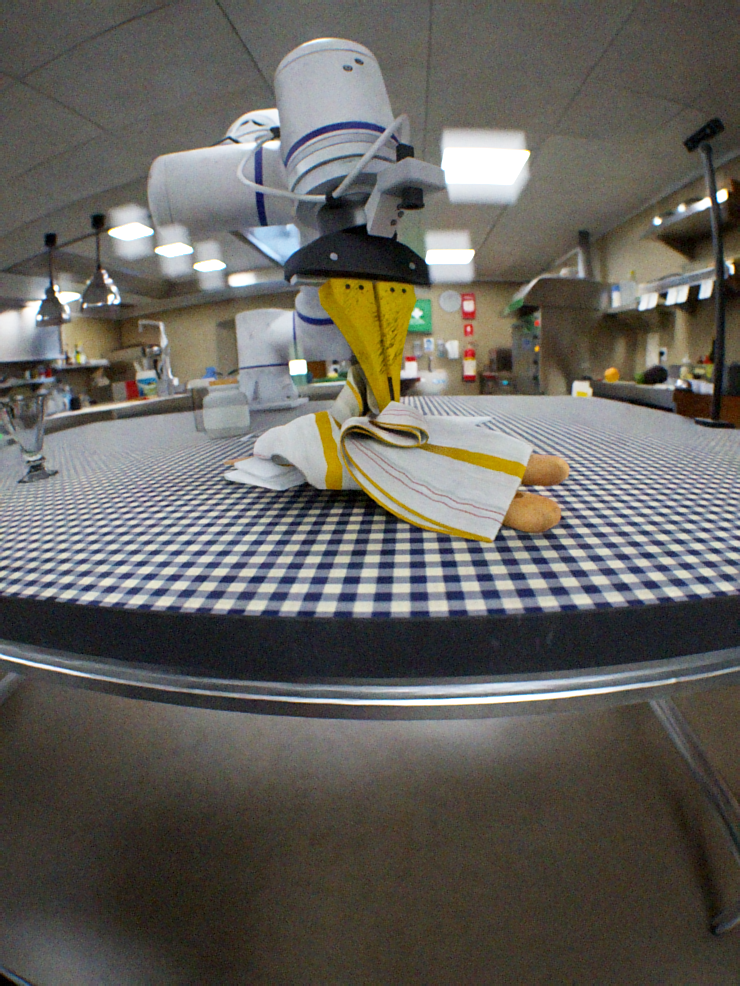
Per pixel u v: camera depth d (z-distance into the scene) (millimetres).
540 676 186
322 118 247
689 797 771
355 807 891
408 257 318
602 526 246
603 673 184
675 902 529
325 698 199
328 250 277
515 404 1049
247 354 1189
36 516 317
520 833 787
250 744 1082
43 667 210
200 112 1248
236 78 1066
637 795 821
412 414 304
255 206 376
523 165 1908
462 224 3029
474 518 246
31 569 213
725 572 177
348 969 513
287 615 171
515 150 1740
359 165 240
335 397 2677
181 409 2958
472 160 1898
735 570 177
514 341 3472
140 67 848
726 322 1680
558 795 870
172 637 178
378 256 301
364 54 246
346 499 321
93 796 842
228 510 308
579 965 463
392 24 845
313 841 799
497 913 610
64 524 293
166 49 796
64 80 749
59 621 182
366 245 295
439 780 958
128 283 3972
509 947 533
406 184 238
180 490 372
